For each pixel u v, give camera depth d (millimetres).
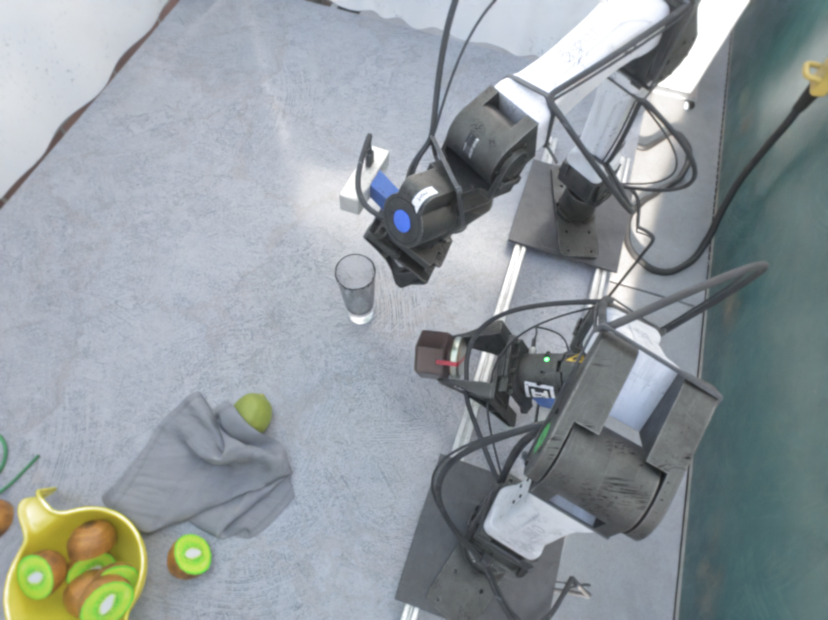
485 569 626
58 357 834
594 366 380
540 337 879
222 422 738
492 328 697
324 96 1101
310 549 727
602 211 964
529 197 972
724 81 2312
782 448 1184
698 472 1514
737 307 1589
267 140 1043
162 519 719
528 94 511
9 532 723
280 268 918
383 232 623
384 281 914
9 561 707
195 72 1118
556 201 958
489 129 507
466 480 749
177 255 922
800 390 1185
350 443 791
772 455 1211
